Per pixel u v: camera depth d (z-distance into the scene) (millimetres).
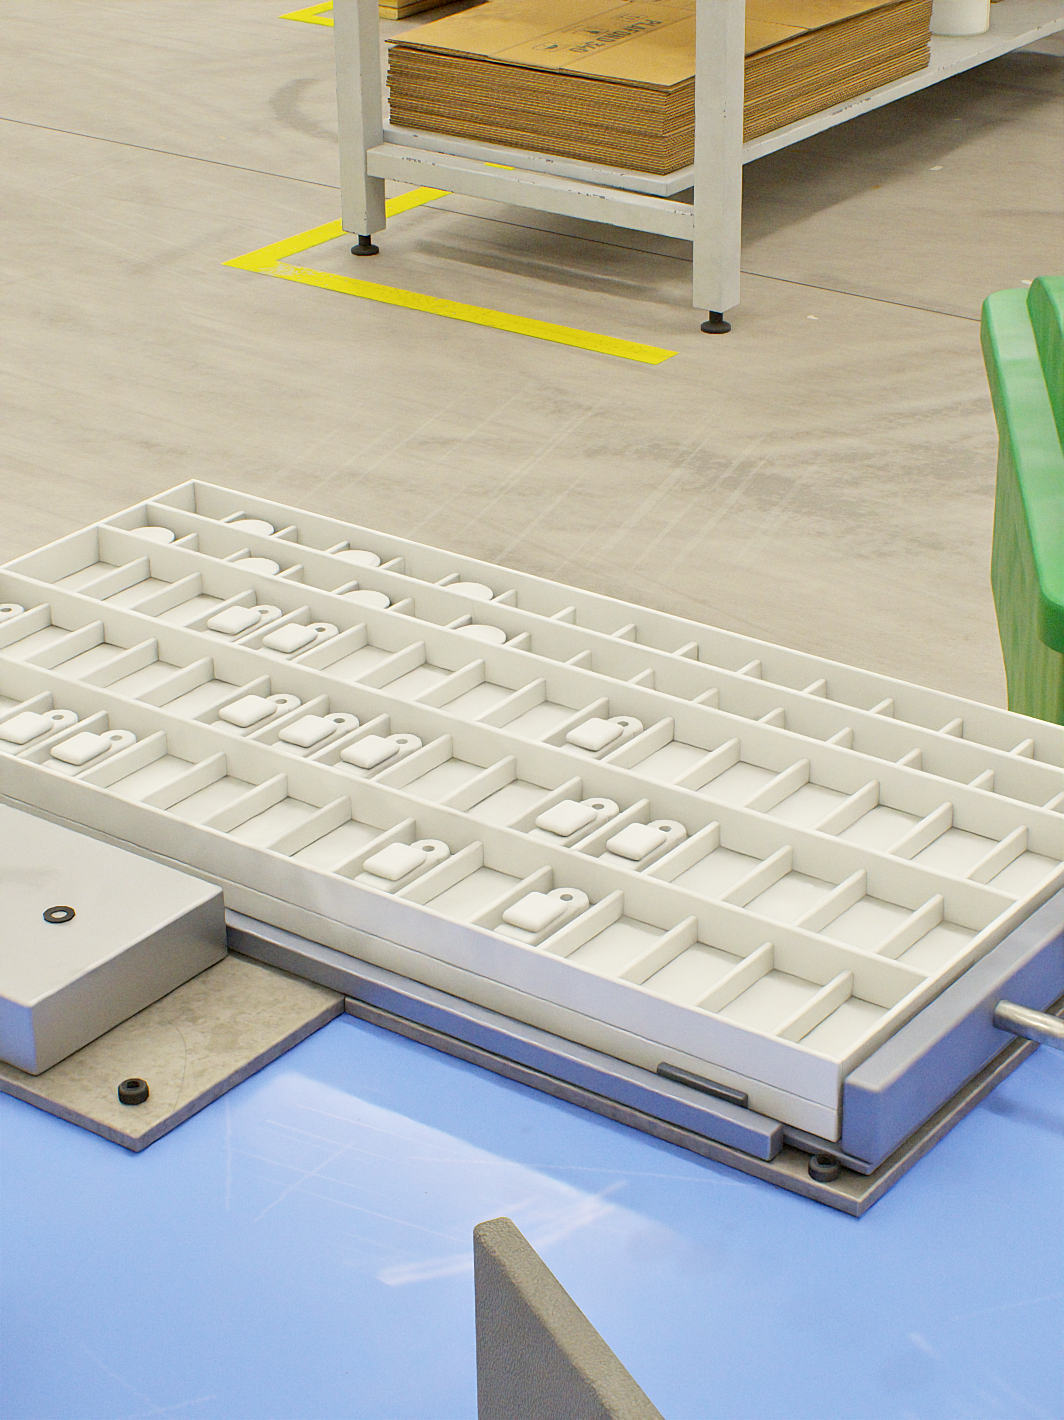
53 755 1012
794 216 4740
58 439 3882
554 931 911
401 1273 801
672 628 1092
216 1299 792
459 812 956
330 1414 749
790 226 4692
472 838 954
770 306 4338
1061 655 1568
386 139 4523
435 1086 882
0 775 1001
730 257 4184
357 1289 795
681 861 948
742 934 900
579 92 4303
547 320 4292
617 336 4226
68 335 4256
